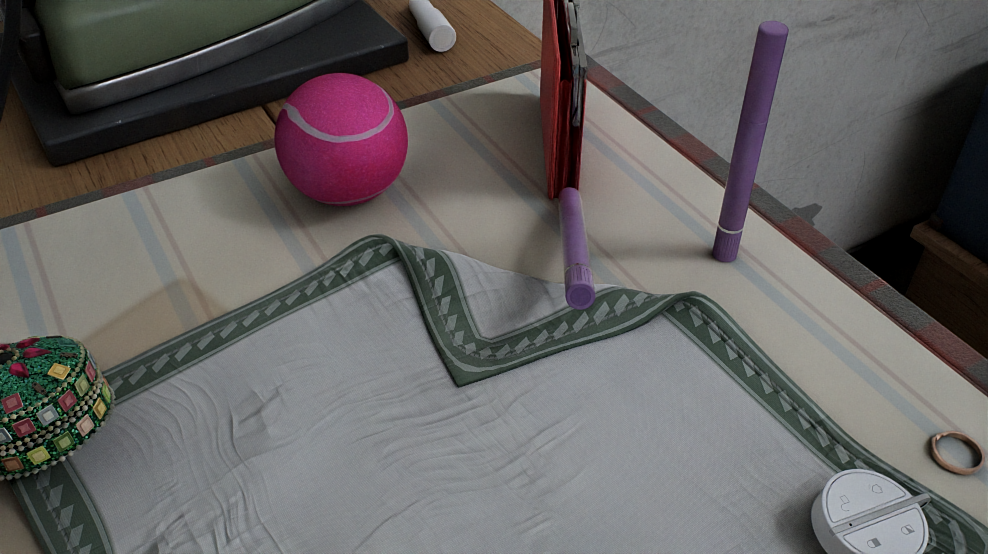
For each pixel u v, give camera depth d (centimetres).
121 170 53.1
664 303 42.0
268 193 49.9
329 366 40.2
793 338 42.0
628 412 38.7
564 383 39.8
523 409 38.8
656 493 35.7
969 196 136.3
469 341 41.4
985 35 138.6
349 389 39.5
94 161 53.7
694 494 35.7
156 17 54.1
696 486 36.0
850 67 126.0
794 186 136.3
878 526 33.0
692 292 42.0
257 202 49.3
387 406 38.9
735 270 45.4
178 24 55.1
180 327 42.4
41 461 33.7
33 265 45.6
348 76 46.3
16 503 35.5
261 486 35.8
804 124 128.4
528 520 34.8
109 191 50.3
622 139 53.7
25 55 51.6
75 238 47.1
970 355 41.5
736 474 36.4
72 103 53.3
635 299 42.6
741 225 44.3
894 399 39.4
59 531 34.3
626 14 99.6
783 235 47.7
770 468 36.6
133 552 33.7
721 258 45.7
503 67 61.7
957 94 144.6
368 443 37.4
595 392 39.5
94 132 53.1
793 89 122.4
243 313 42.8
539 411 38.7
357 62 59.9
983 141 131.2
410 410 38.7
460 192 50.0
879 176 147.2
